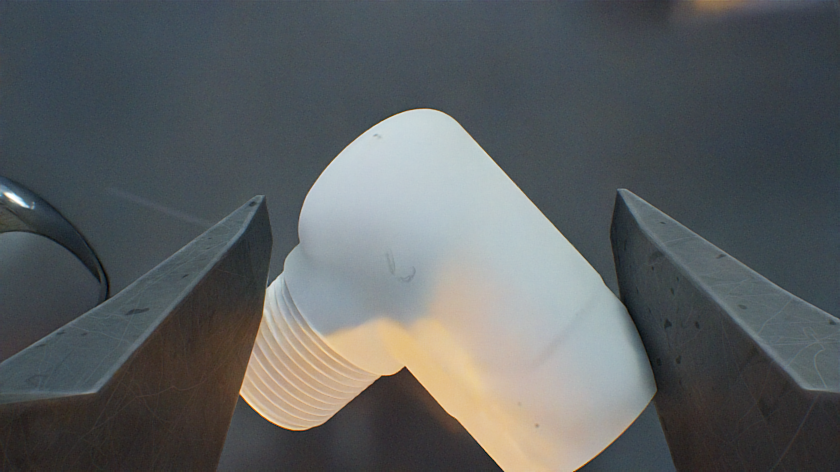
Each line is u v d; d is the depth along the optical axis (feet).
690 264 0.318
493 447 0.377
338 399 0.419
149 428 0.287
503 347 0.349
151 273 0.328
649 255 0.350
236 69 0.740
